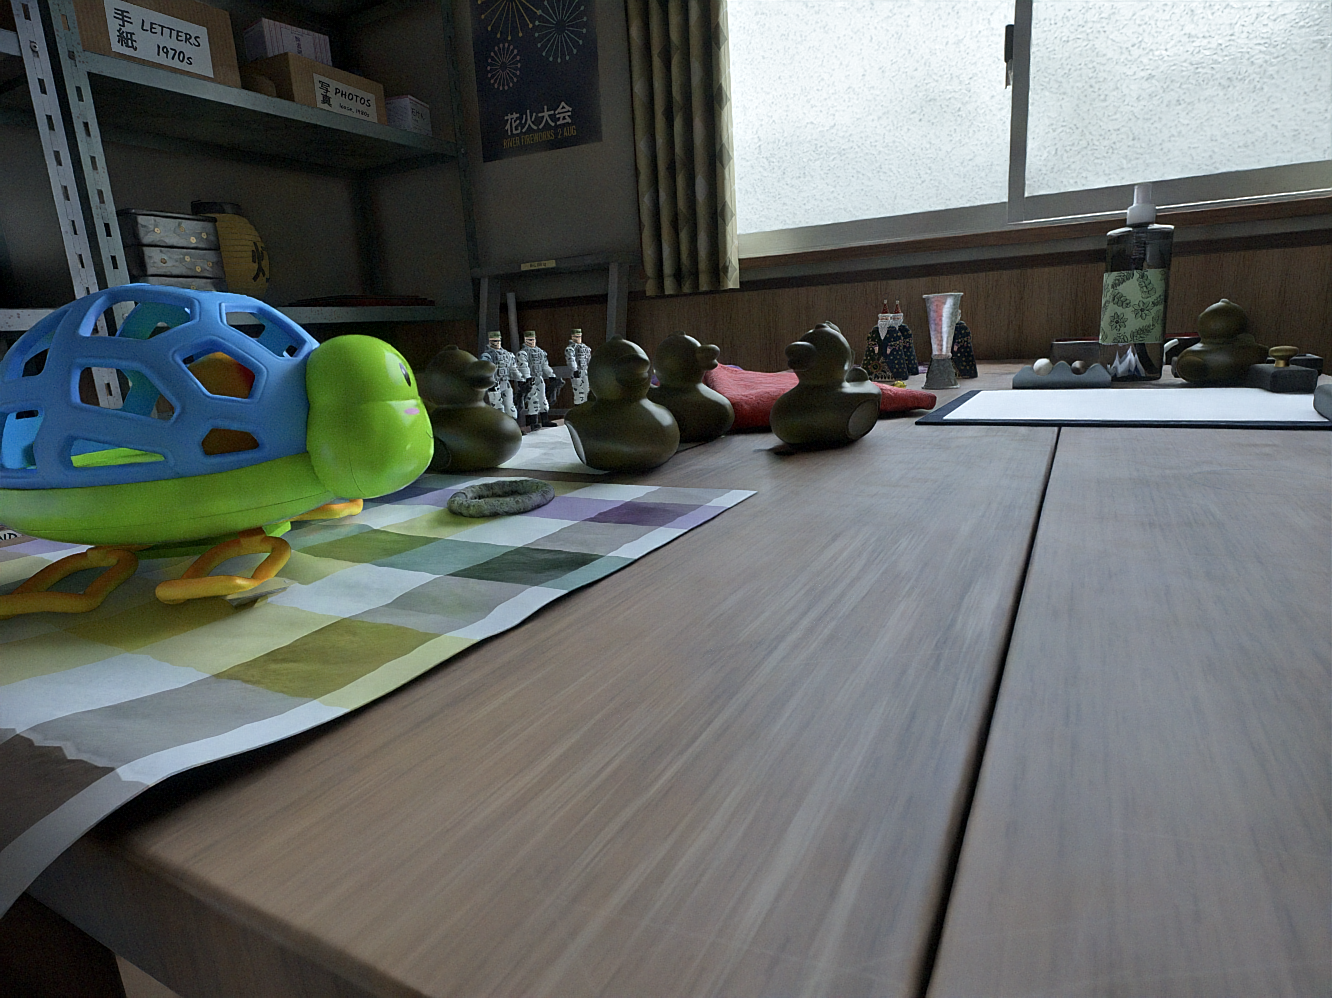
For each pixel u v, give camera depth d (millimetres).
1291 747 151
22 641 247
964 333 1032
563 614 249
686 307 1710
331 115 1539
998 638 211
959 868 125
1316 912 111
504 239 1914
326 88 1606
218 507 277
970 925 112
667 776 155
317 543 345
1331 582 236
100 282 1211
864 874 124
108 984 394
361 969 112
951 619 225
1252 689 175
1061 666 192
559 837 138
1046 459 455
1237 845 125
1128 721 165
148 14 1300
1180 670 186
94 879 152
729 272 1558
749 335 1652
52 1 1116
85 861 152
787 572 277
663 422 484
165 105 1432
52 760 160
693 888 123
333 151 1843
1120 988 100
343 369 302
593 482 471
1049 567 265
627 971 108
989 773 150
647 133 1604
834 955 109
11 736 174
